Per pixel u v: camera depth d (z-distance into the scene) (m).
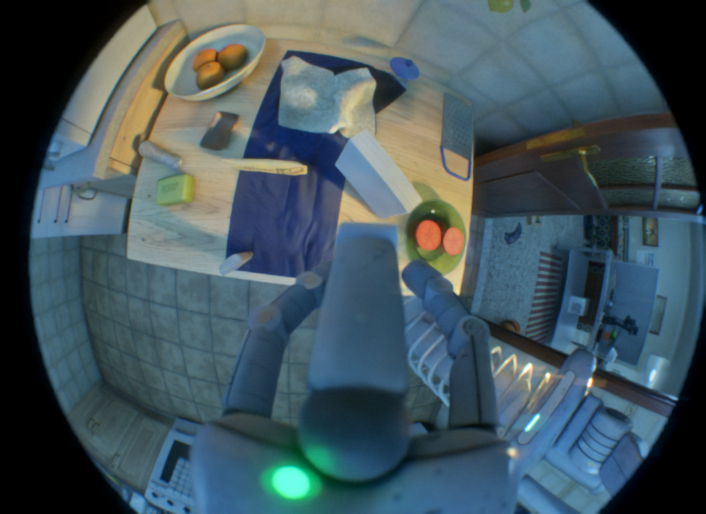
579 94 0.233
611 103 0.162
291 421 1.192
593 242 2.252
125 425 0.419
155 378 0.836
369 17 0.255
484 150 0.789
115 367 0.665
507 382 0.475
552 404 0.202
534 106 0.394
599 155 0.247
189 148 0.298
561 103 0.313
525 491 0.163
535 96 0.351
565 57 0.156
